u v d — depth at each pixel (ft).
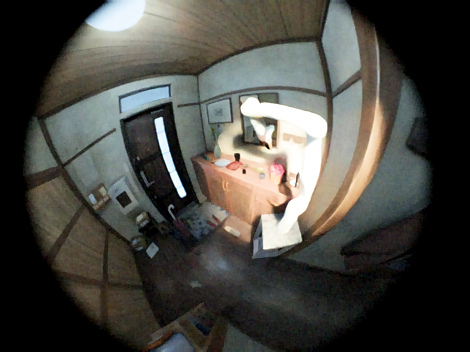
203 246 3.440
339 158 0.985
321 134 0.677
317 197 1.957
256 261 2.587
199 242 3.621
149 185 3.731
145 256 2.061
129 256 1.293
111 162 1.669
